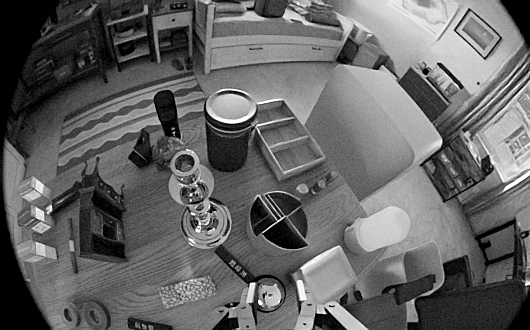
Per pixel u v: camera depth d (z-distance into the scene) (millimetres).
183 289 300
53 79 958
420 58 1854
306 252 421
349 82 710
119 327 216
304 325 105
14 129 546
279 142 552
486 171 1253
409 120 641
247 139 393
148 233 343
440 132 1929
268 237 409
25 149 730
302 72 2233
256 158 513
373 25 2174
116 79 1439
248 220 364
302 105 1871
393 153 619
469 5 904
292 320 333
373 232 362
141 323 237
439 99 1636
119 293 256
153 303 274
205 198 226
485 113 1336
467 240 1654
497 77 1005
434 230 1555
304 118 1776
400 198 1621
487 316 276
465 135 1539
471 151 1406
